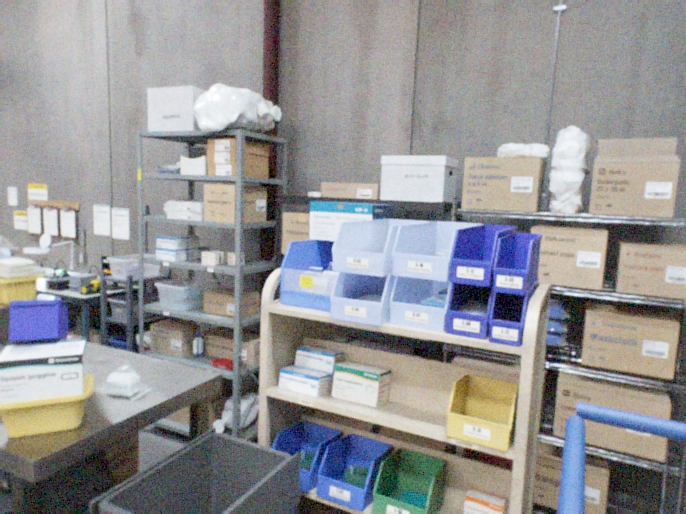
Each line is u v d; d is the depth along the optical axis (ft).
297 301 6.603
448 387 6.551
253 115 10.434
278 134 12.943
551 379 10.527
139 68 14.859
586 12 9.624
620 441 8.335
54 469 4.876
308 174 12.660
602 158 8.517
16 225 18.204
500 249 5.399
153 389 6.401
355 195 10.508
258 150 10.999
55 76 16.513
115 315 14.071
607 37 9.510
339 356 7.073
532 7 10.025
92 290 14.273
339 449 6.974
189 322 13.530
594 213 8.395
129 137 15.321
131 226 15.659
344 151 12.150
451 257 5.481
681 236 9.289
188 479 6.065
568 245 8.451
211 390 6.845
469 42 10.615
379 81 11.583
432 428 5.833
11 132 17.813
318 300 6.457
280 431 7.027
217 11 13.419
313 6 12.151
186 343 11.912
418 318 5.763
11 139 17.853
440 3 10.808
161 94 11.229
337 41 11.957
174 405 6.235
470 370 6.447
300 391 6.698
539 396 6.985
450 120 10.942
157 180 14.985
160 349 12.105
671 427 2.388
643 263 7.968
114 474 7.505
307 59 12.360
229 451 6.345
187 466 6.046
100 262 16.451
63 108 16.501
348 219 7.176
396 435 7.135
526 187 8.537
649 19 9.203
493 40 10.401
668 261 7.825
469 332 5.465
